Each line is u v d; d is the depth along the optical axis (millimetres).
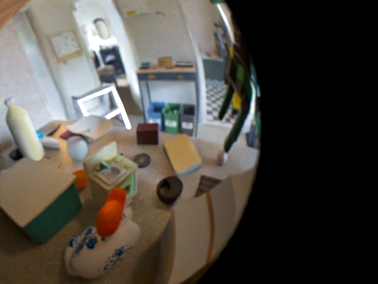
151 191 287
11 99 565
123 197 199
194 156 255
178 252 72
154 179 311
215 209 66
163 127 1705
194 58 1027
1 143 816
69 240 279
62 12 2174
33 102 887
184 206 130
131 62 2106
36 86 887
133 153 432
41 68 2492
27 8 1886
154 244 169
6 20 224
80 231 290
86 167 308
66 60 2260
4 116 812
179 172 263
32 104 885
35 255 269
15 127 569
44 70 2302
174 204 215
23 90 851
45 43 2061
